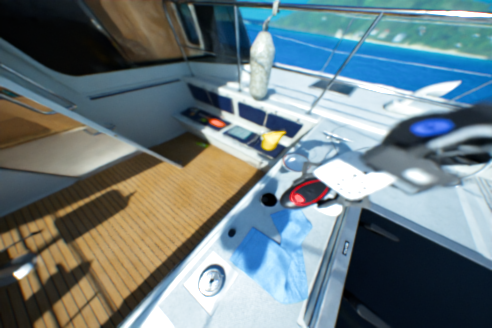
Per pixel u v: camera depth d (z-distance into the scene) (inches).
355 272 23.44
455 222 18.73
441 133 4.32
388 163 4.59
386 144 6.00
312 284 13.28
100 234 40.82
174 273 13.17
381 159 4.70
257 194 19.65
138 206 47.33
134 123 53.84
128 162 60.41
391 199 20.60
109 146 66.67
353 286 22.14
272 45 26.16
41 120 62.74
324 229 16.91
